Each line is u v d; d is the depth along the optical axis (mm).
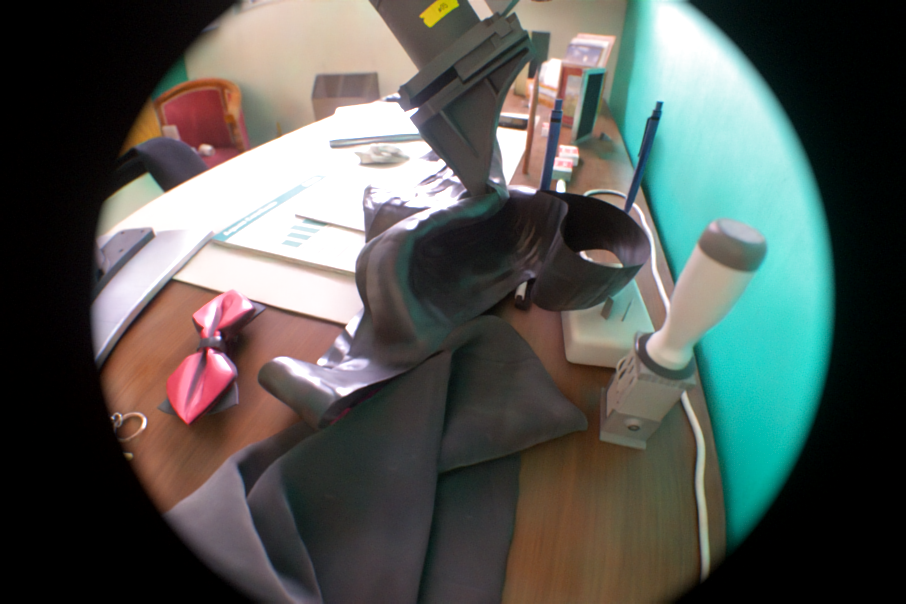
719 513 150
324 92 1534
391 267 213
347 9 1269
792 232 174
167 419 186
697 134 347
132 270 289
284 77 1550
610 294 216
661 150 480
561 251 196
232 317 227
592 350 214
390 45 1335
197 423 187
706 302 117
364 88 1393
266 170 517
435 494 160
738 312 225
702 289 116
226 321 224
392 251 216
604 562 138
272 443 170
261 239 337
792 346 160
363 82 1393
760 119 215
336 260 307
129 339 236
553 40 1165
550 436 179
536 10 1111
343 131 632
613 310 229
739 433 192
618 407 172
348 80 1409
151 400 196
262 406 199
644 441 182
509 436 175
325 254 315
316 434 167
